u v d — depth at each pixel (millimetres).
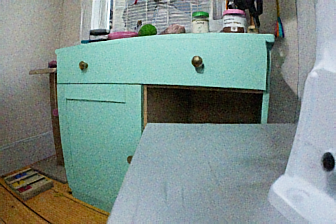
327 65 100
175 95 915
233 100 995
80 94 774
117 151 754
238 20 594
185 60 593
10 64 1071
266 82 516
